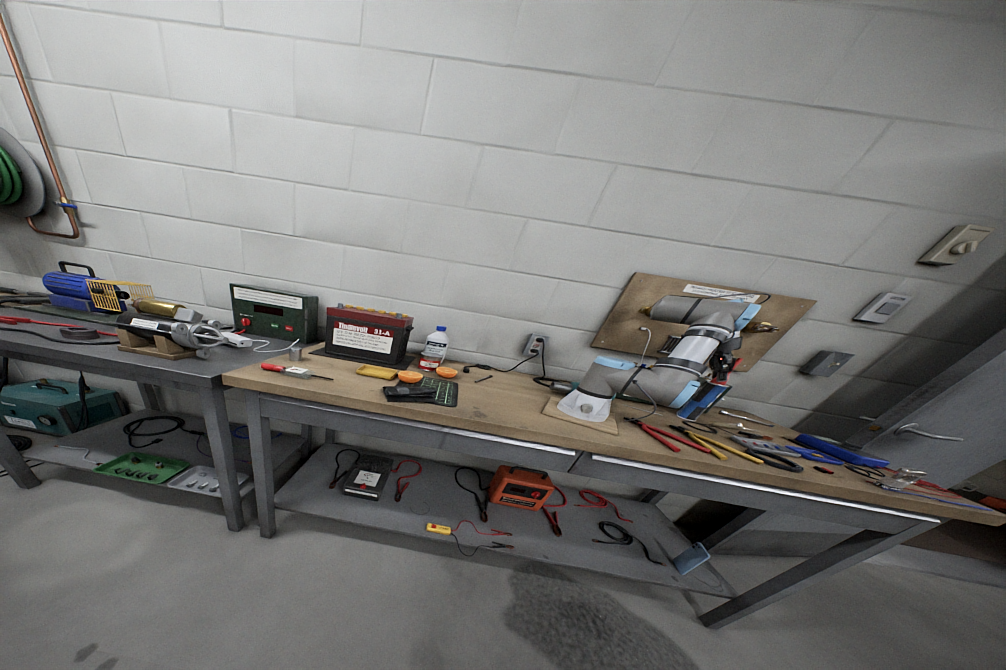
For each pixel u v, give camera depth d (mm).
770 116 764
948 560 1648
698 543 1030
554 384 955
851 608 1221
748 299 969
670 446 674
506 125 838
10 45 867
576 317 1091
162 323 735
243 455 1297
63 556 924
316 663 769
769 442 808
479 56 774
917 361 1022
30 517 1031
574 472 736
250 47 821
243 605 872
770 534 1304
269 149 939
